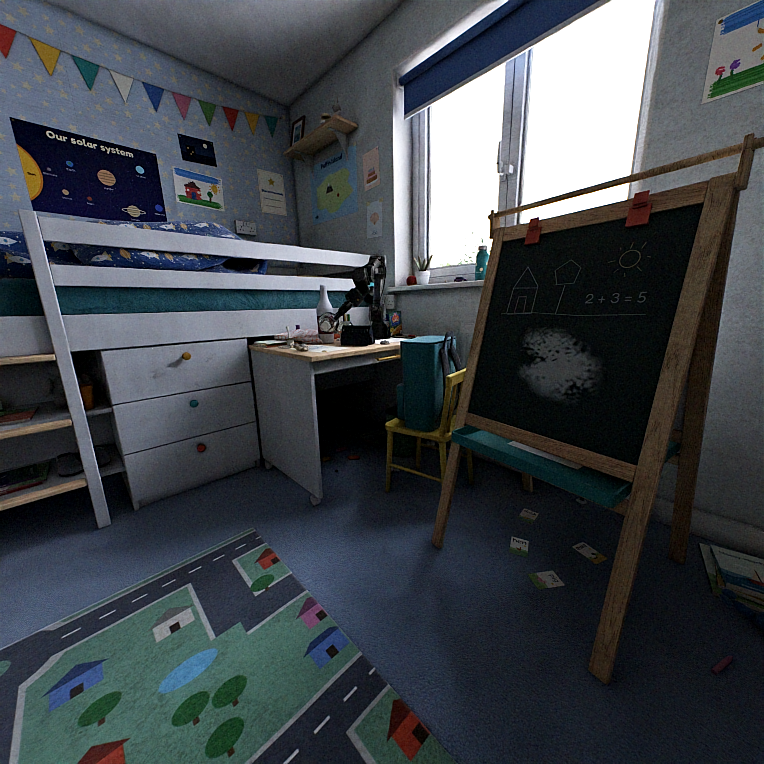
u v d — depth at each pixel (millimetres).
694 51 1015
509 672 767
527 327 970
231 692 736
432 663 789
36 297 1127
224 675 770
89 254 1218
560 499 1425
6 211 1673
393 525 1280
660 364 717
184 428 1479
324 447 1999
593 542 1170
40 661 812
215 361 1527
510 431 975
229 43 1935
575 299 870
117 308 1277
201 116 2175
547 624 878
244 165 2395
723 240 716
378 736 652
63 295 1169
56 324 1136
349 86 2059
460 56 1590
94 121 1840
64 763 632
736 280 1031
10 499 1129
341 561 1107
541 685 741
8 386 1360
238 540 1204
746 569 998
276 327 1708
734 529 1122
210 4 1690
